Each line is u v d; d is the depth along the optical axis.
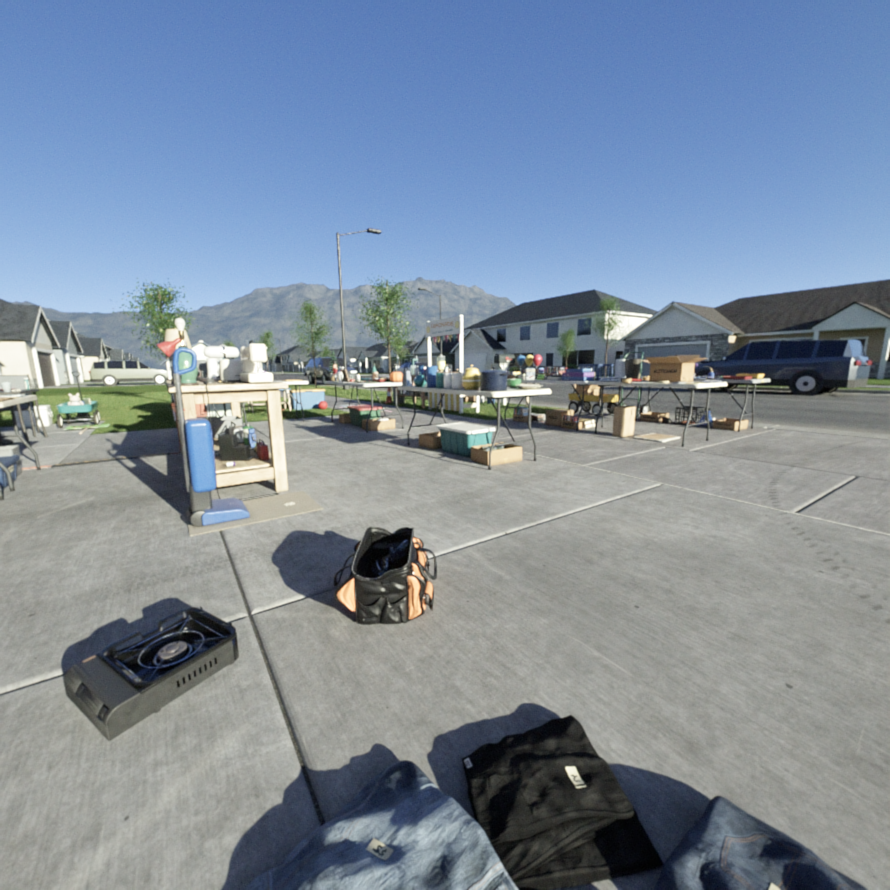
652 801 0.914
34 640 1.489
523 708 1.166
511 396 3.865
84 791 0.951
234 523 2.581
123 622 1.589
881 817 0.876
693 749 1.036
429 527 2.493
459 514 2.706
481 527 2.482
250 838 0.851
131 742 1.075
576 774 0.932
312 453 4.714
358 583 1.527
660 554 2.100
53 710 1.180
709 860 0.751
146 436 6.086
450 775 0.977
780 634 1.470
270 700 1.206
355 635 1.494
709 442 5.073
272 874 0.761
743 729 1.090
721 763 0.998
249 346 2.969
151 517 2.722
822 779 0.957
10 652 1.426
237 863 0.809
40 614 1.648
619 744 1.052
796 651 1.382
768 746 1.041
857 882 0.735
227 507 2.650
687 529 2.413
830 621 1.540
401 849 0.766
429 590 1.588
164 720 1.141
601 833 0.838
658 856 0.801
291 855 0.793
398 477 3.637
